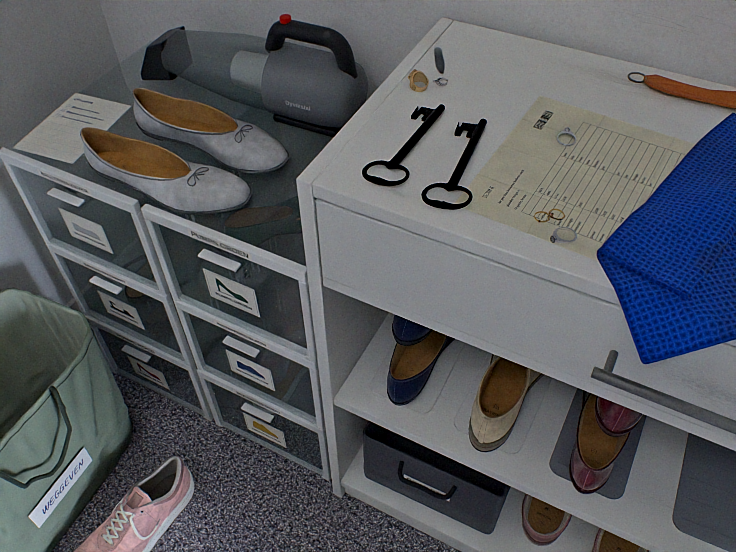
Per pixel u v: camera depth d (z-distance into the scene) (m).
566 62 0.806
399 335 0.862
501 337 0.692
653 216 0.613
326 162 0.691
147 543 1.149
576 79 0.782
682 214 0.613
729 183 0.642
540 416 0.951
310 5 0.987
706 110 0.739
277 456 1.282
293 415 1.123
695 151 0.687
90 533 1.191
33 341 1.223
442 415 0.955
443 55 0.821
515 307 0.651
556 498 0.873
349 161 0.692
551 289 0.611
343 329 0.910
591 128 0.721
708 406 0.617
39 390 1.295
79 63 1.205
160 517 1.155
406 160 0.691
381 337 1.046
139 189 0.914
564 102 0.753
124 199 0.914
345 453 1.141
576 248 0.606
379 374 0.997
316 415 1.077
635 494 0.875
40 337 1.221
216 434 1.314
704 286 0.571
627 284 0.573
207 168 0.902
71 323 1.125
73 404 1.069
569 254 0.602
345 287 0.770
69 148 0.987
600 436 0.914
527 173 0.674
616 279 0.578
